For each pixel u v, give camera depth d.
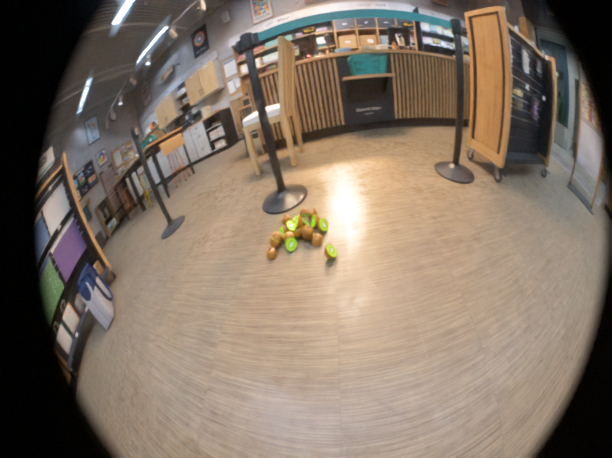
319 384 0.391
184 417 0.277
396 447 0.224
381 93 1.883
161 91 3.141
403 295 0.536
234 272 0.765
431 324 0.436
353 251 0.730
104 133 1.928
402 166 1.223
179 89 3.257
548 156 0.611
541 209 0.537
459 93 0.749
